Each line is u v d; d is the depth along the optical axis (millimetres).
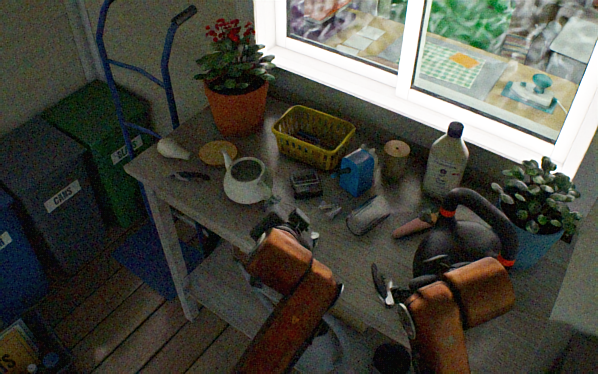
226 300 1774
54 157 1853
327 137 1447
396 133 1407
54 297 2044
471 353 962
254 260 675
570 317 1383
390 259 1145
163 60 1491
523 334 987
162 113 2158
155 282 2105
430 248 976
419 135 1360
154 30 1837
